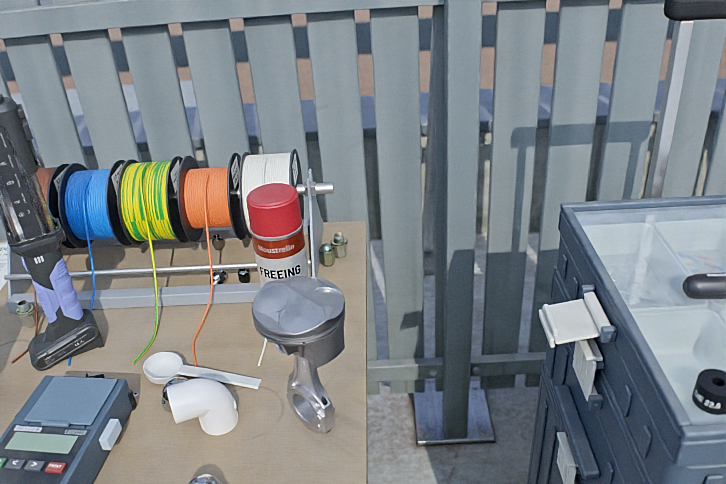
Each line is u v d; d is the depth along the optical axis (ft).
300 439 2.250
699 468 1.634
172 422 2.354
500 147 4.336
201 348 2.709
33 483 1.957
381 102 4.174
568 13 3.863
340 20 3.897
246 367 2.590
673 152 4.344
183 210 2.890
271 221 2.412
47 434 2.131
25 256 2.420
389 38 3.954
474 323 6.815
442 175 4.450
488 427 5.511
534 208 8.158
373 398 5.975
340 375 2.517
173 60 4.039
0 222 4.668
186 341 2.755
